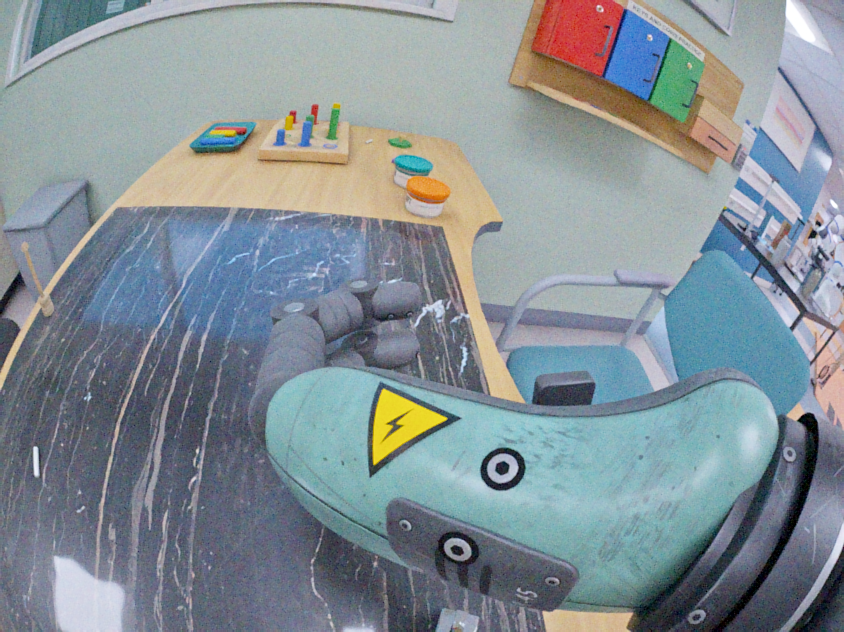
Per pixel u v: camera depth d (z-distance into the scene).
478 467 0.064
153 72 0.718
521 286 1.549
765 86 0.845
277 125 0.789
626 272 0.863
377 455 0.072
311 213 0.560
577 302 1.659
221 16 0.667
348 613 0.202
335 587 0.215
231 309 0.382
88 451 0.213
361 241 0.531
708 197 1.290
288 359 0.119
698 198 1.293
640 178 1.221
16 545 0.093
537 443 0.064
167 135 0.887
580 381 0.080
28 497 0.141
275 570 0.212
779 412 0.518
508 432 0.068
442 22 0.808
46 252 0.725
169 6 0.598
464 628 0.187
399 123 1.025
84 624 0.093
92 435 0.225
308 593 0.206
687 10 0.694
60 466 0.187
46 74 0.481
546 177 1.204
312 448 0.081
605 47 0.718
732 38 0.725
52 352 0.258
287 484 0.096
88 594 0.120
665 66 0.769
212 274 0.414
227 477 0.254
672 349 0.864
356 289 0.177
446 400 0.078
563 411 0.072
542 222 1.336
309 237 0.512
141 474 0.225
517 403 0.079
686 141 1.082
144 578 0.163
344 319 0.168
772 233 2.970
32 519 0.130
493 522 0.059
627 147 1.127
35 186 0.777
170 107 0.825
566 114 1.039
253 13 0.692
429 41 0.849
